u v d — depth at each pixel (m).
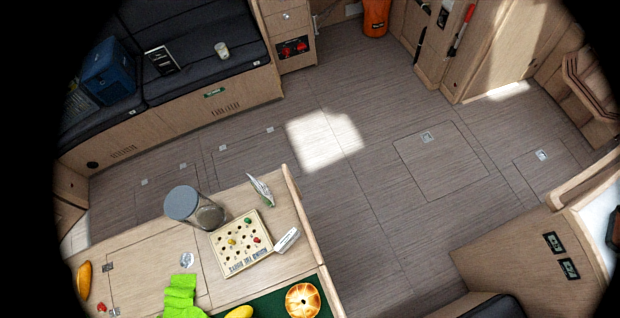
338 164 1.695
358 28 2.237
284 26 1.632
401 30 2.055
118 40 1.452
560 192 0.703
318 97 1.925
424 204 1.567
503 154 1.687
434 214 1.540
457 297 1.349
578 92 1.539
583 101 1.528
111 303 0.718
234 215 0.830
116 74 1.269
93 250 0.789
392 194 1.599
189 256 0.780
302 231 0.802
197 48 1.549
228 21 1.659
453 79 1.735
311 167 1.692
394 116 1.834
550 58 1.737
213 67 1.478
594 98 1.512
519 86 1.929
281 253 0.752
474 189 1.595
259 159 1.729
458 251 1.318
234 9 1.655
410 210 1.555
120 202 1.634
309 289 0.701
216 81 1.538
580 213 0.610
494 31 1.260
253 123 1.850
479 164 1.663
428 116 1.826
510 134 1.750
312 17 1.686
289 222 0.815
